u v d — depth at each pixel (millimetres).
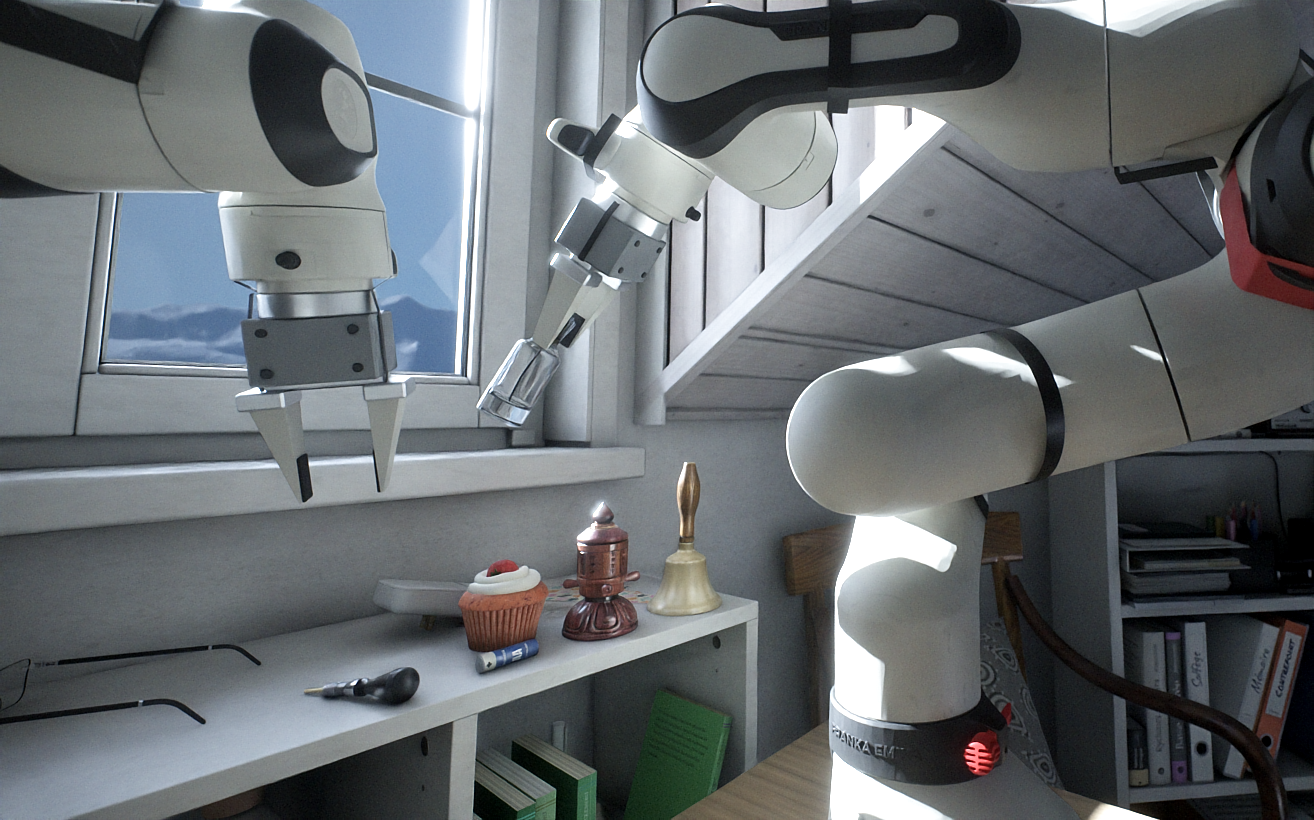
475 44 973
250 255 415
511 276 962
